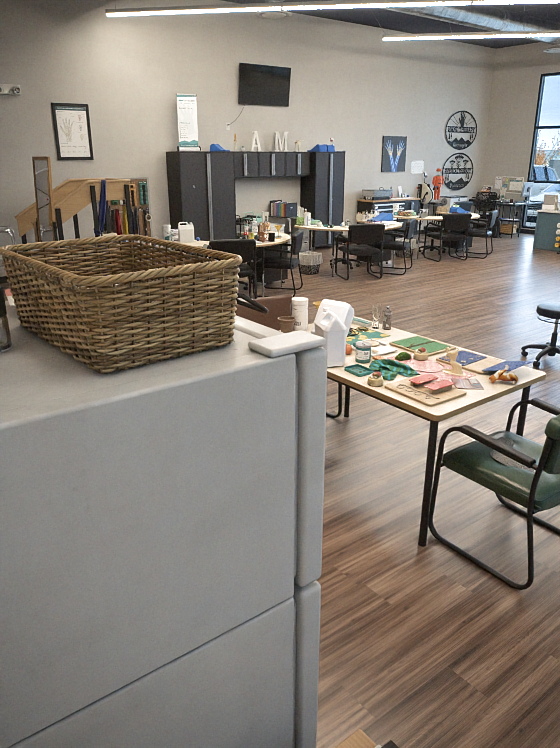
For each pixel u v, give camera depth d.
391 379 3.009
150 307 0.765
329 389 4.896
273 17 9.393
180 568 0.826
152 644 0.833
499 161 14.728
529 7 13.322
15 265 0.878
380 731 1.988
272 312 4.306
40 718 0.753
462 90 13.868
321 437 0.927
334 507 3.263
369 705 2.084
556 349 5.463
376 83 12.252
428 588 2.651
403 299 7.916
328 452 3.864
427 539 2.990
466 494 3.385
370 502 3.309
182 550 0.819
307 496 0.946
